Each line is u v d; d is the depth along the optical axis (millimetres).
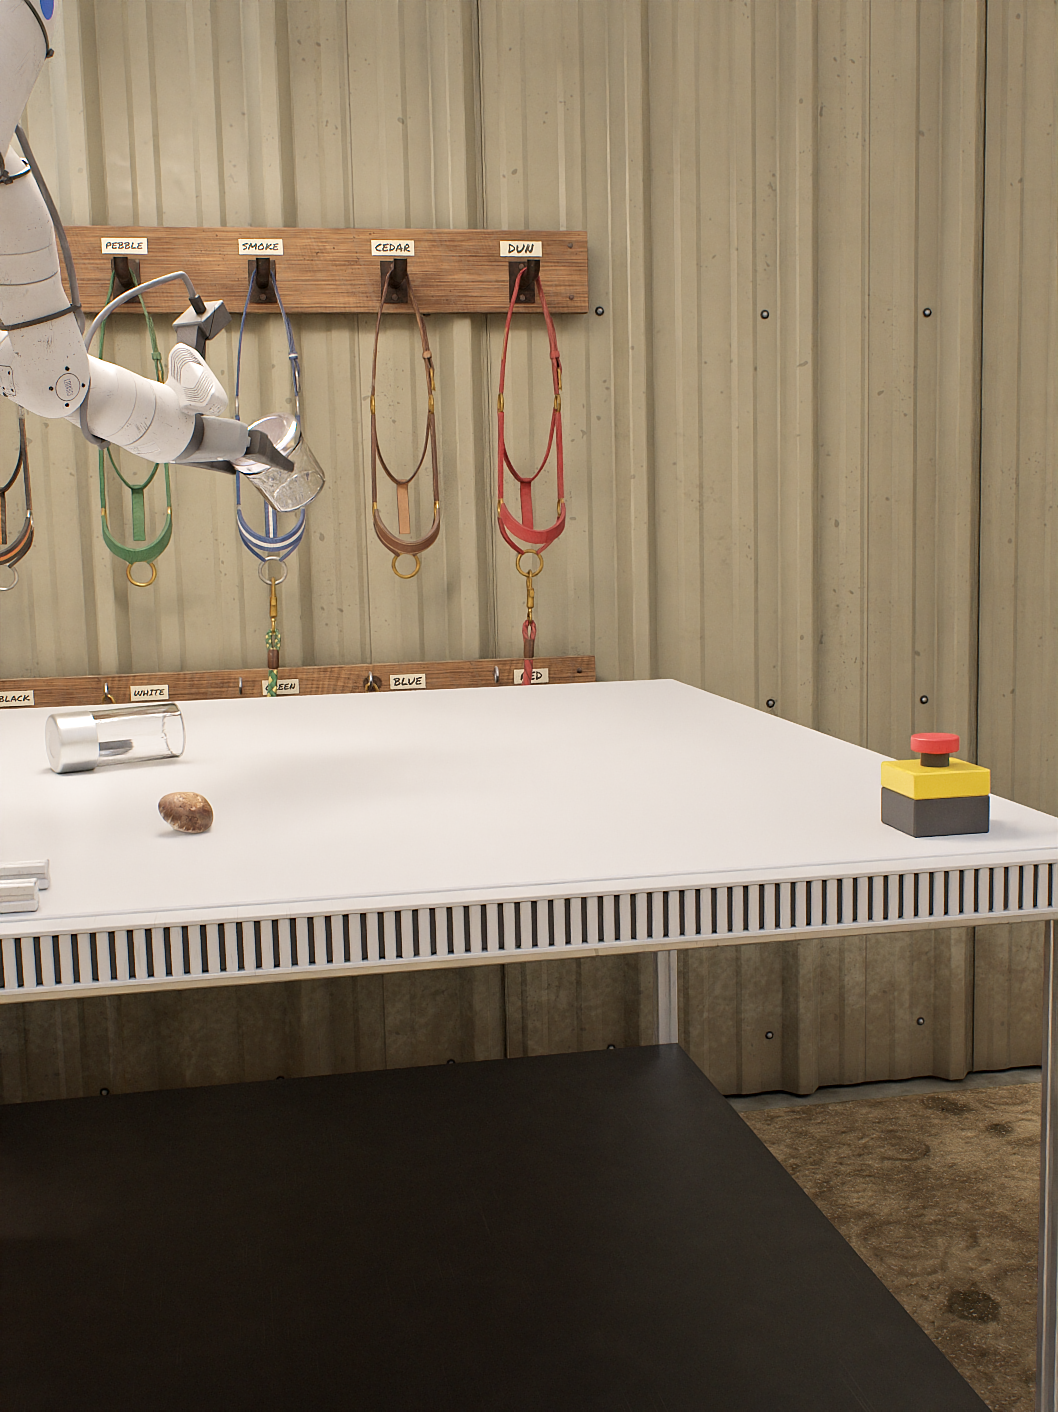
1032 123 2765
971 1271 2220
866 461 2784
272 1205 1972
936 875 1180
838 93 2693
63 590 2551
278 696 2583
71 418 1449
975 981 2947
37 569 2534
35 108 2453
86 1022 2644
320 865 1220
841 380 2755
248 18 2483
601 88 2615
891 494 2801
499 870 1188
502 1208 1947
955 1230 2347
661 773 1608
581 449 2679
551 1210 1939
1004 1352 2007
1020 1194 2463
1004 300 2792
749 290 2700
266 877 1183
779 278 2711
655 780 1567
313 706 2253
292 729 2012
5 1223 1939
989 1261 2248
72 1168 2100
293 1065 2713
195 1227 1915
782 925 1161
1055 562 2872
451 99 2540
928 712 2866
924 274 2762
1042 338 2819
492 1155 2109
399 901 1112
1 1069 2623
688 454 2716
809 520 2744
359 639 2648
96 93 2460
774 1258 1801
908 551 2815
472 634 2655
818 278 2724
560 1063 2455
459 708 2189
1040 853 1214
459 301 2560
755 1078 2885
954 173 2727
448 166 2554
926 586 2835
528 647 2581
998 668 2877
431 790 1541
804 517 2741
